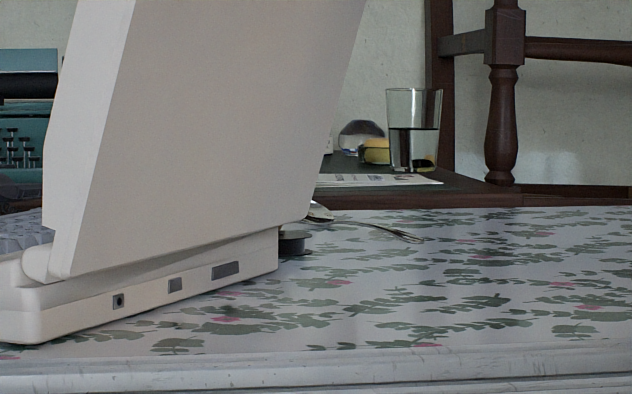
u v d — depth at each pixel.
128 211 0.917
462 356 0.740
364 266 1.211
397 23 2.453
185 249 1.008
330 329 0.958
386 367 0.730
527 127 2.512
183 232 0.990
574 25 2.507
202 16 0.917
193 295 1.060
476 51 2.096
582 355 0.748
